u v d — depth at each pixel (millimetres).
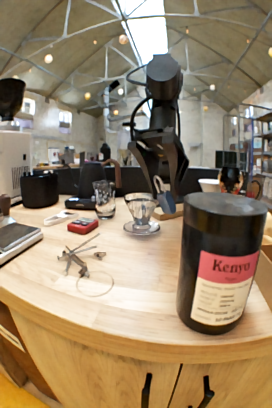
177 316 195
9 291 212
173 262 316
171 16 3598
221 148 13495
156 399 222
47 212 619
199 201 176
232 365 172
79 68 8749
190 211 165
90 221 477
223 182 544
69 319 187
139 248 373
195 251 162
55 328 197
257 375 168
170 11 5760
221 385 185
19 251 317
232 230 134
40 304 202
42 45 5577
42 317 200
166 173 595
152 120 323
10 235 337
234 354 146
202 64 8821
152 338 166
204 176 753
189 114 15004
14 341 390
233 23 3193
